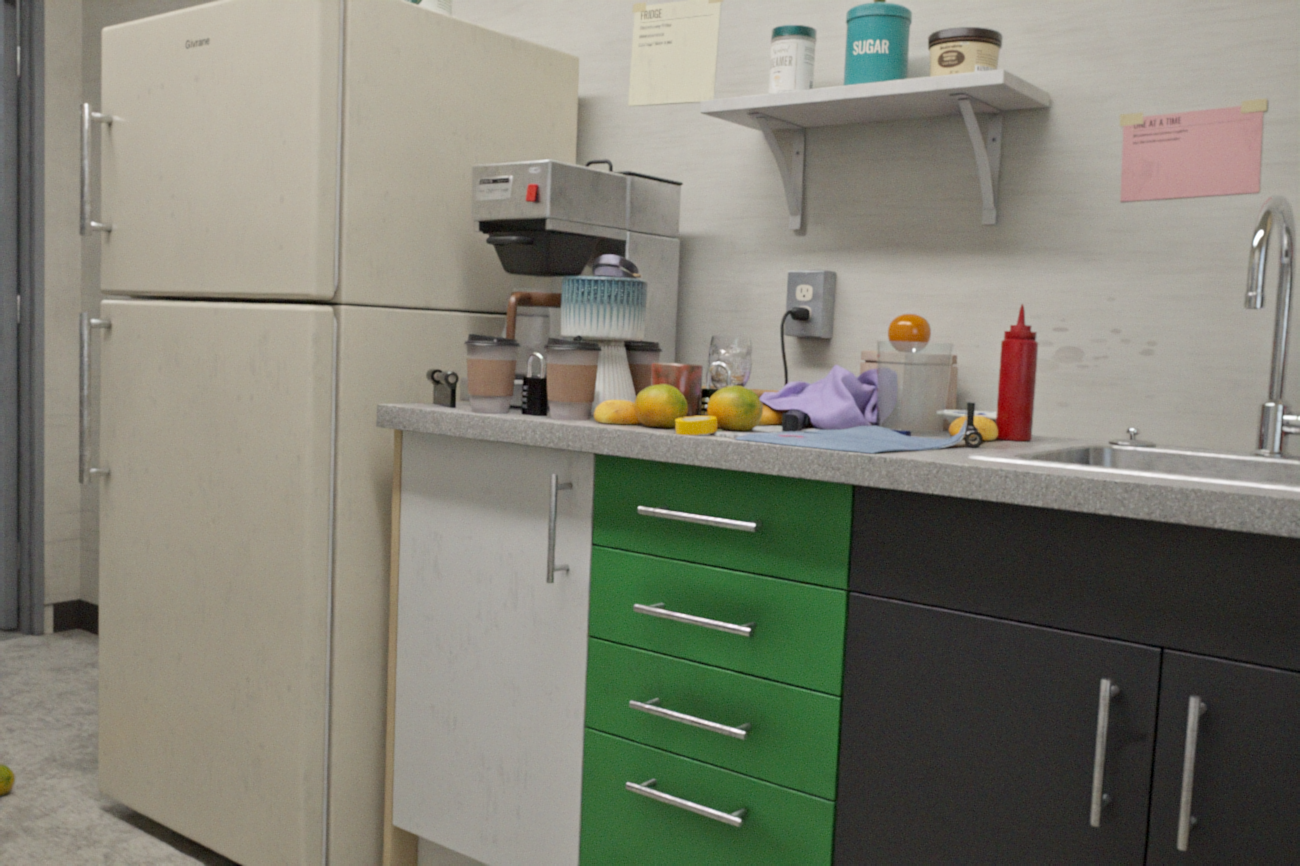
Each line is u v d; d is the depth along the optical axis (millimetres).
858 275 2212
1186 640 1334
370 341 2141
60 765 2800
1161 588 1348
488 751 2018
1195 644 1329
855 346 2222
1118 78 1918
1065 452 1729
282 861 2152
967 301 2086
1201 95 1844
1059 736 1426
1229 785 1313
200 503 2265
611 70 2546
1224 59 1822
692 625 1749
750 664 1690
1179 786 1345
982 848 1490
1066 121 1970
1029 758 1449
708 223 2411
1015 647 1454
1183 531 1332
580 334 1979
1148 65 1889
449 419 1986
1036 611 1437
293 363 2073
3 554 3926
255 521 2160
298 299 2076
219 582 2237
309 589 2084
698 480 1732
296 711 2108
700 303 2431
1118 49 1916
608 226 2188
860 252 2208
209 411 2235
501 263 2184
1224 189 1828
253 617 2176
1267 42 1786
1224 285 1835
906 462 1488
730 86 2366
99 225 2398
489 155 2329
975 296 2077
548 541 1856
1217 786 1321
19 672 3508
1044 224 1999
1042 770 1440
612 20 2539
